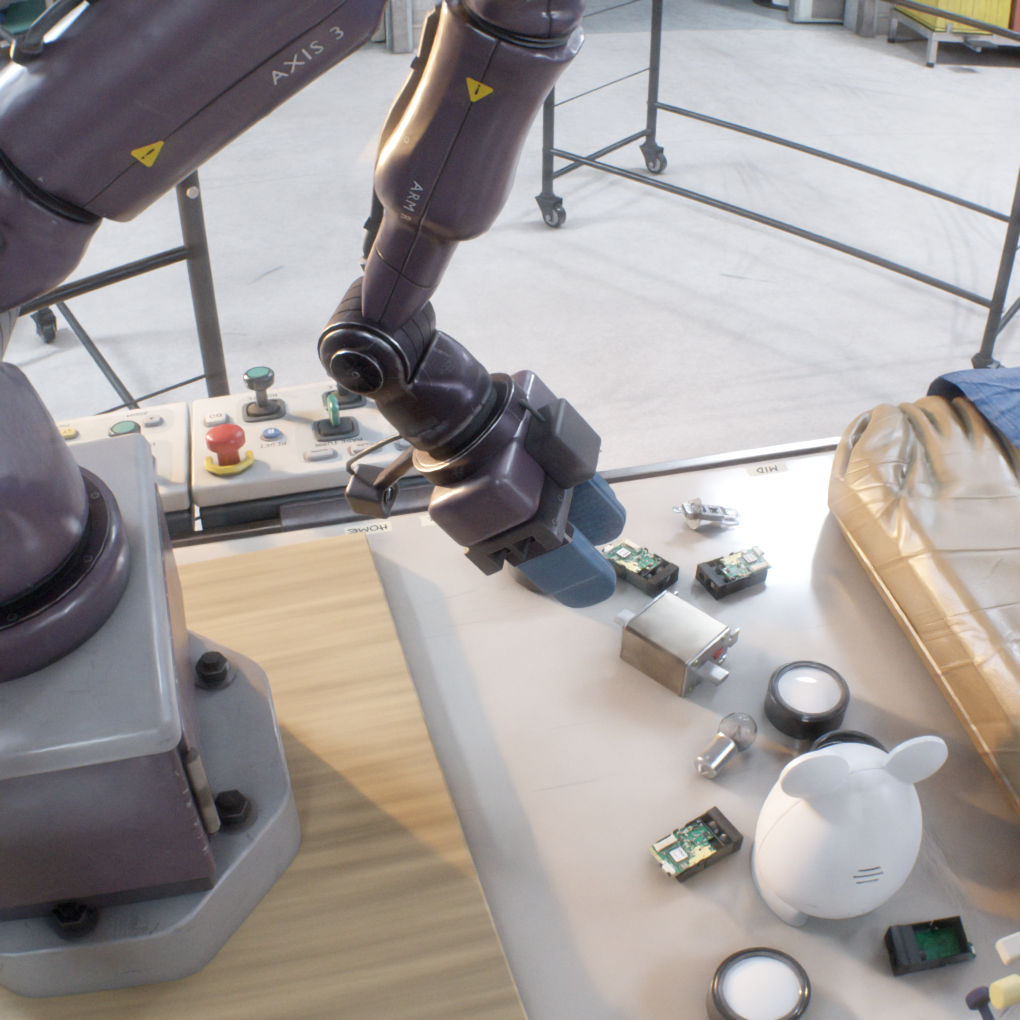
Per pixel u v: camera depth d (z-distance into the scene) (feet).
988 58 14.558
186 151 1.229
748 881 1.948
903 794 1.719
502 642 2.415
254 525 2.810
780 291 8.956
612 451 7.325
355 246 9.557
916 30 13.958
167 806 1.529
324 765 2.096
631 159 11.005
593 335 8.413
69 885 1.583
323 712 2.196
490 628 2.446
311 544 2.574
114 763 1.451
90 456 1.868
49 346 8.421
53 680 1.480
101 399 7.841
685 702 2.280
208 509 2.806
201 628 2.369
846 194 10.478
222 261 9.405
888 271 9.272
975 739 2.086
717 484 2.819
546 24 1.362
